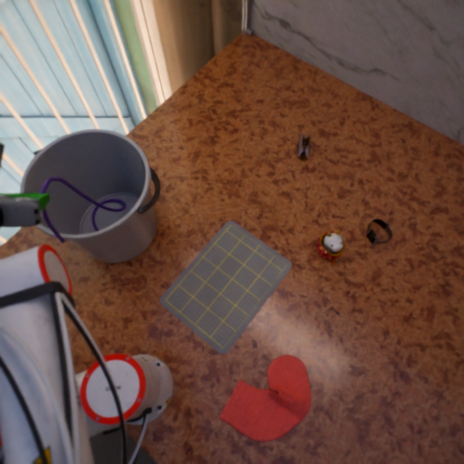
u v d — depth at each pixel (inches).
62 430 12.28
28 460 12.86
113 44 53.05
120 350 33.70
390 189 40.77
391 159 42.44
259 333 34.31
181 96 46.48
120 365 25.29
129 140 31.68
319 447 30.47
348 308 35.27
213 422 31.25
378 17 38.50
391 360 33.30
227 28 59.12
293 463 30.00
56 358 15.04
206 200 40.22
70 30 49.61
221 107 45.72
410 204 39.98
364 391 32.23
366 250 37.75
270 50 49.89
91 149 33.94
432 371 32.91
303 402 31.34
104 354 33.55
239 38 50.88
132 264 37.16
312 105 45.83
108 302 35.55
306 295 35.81
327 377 32.71
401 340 34.03
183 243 38.11
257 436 30.62
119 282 36.38
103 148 33.98
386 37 39.55
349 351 33.63
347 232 38.60
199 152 42.89
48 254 17.28
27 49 46.45
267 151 42.93
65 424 12.40
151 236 36.82
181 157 42.60
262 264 37.04
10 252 37.72
